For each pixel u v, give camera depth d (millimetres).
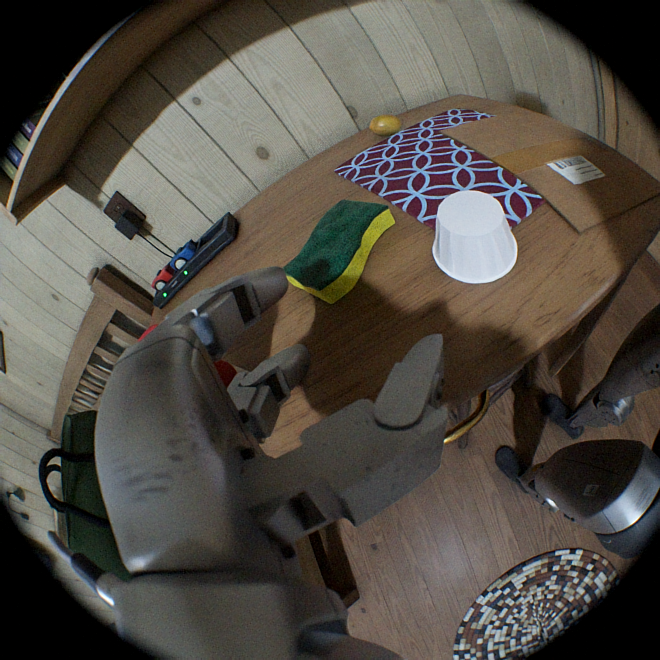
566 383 616
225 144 400
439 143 277
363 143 387
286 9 175
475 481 643
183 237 528
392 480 58
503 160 204
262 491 50
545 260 148
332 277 206
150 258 529
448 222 157
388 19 220
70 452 324
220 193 484
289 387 162
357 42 273
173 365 57
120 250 470
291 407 198
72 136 168
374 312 203
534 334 134
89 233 389
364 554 664
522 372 575
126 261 500
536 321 136
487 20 171
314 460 57
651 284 460
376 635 421
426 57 308
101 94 144
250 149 429
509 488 572
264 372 149
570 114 382
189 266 418
